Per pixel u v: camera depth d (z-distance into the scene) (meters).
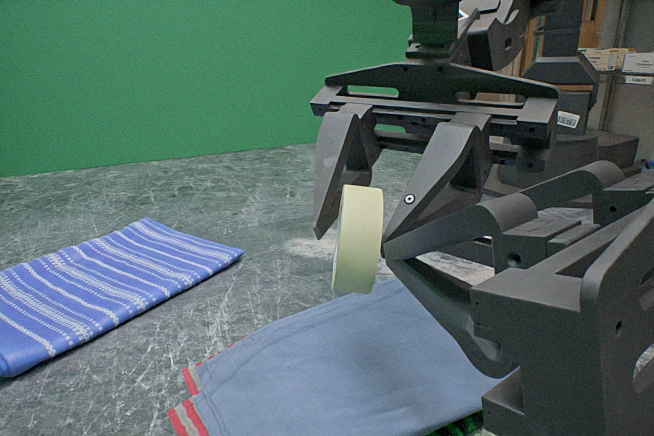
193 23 0.895
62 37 0.827
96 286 0.436
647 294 0.094
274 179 0.794
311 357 0.294
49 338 0.357
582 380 0.081
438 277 0.173
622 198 0.158
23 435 0.288
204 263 0.476
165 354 0.356
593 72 0.622
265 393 0.276
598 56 1.481
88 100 0.872
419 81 0.284
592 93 0.626
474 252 0.204
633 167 0.754
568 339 0.081
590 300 0.076
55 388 0.326
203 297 0.433
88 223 0.625
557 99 0.247
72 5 0.817
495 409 0.097
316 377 0.277
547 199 0.176
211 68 0.933
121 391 0.320
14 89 0.825
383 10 1.025
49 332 0.366
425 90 0.287
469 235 0.137
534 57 1.670
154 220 0.628
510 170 0.683
